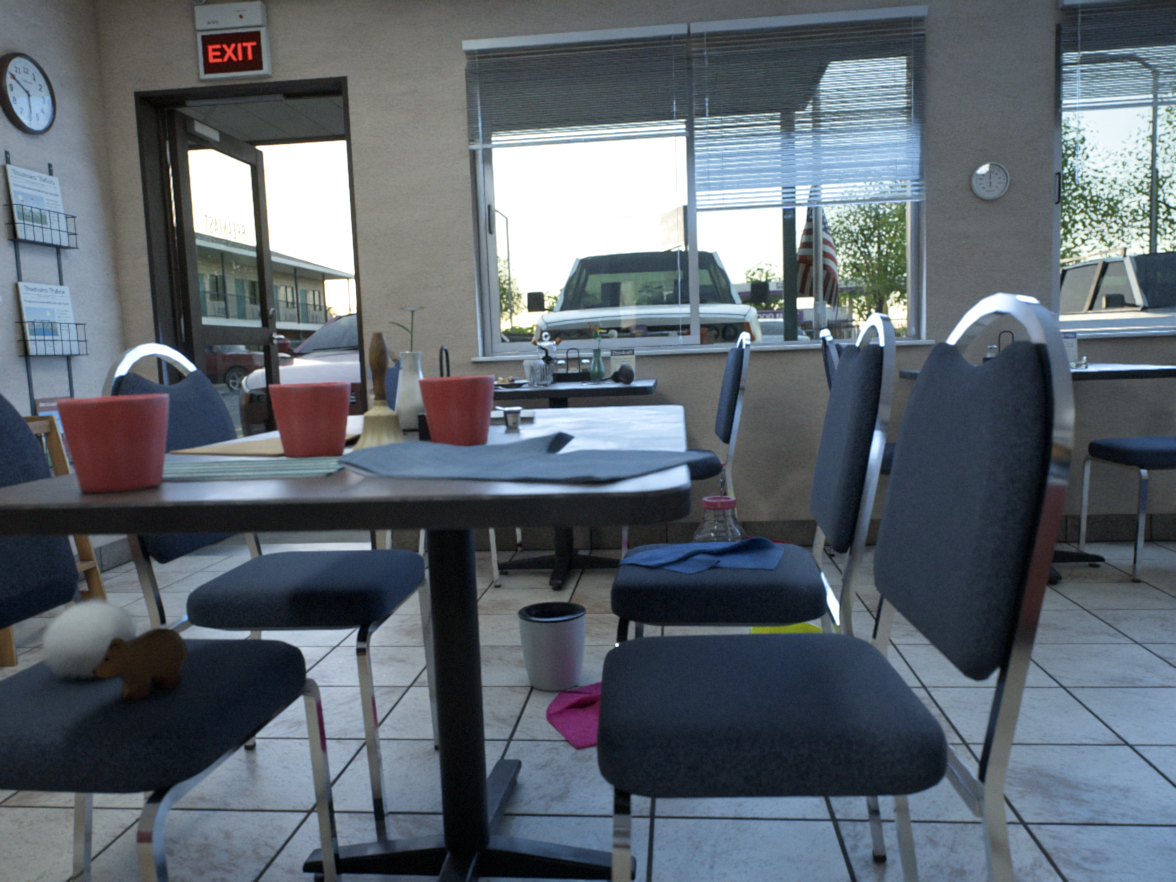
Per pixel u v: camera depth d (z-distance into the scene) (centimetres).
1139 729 200.8
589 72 379.2
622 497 81.0
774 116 373.4
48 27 372.1
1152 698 217.4
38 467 137.5
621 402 396.6
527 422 166.8
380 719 222.8
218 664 124.2
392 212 398.3
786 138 375.6
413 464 100.4
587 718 217.5
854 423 149.7
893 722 97.4
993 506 91.9
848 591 149.5
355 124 395.9
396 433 118.6
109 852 166.2
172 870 159.5
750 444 392.7
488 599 328.4
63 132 379.5
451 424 124.5
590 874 147.3
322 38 393.5
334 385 118.8
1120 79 359.9
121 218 411.5
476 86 386.2
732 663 116.7
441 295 399.9
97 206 400.6
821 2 370.8
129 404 91.9
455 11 386.4
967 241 374.7
